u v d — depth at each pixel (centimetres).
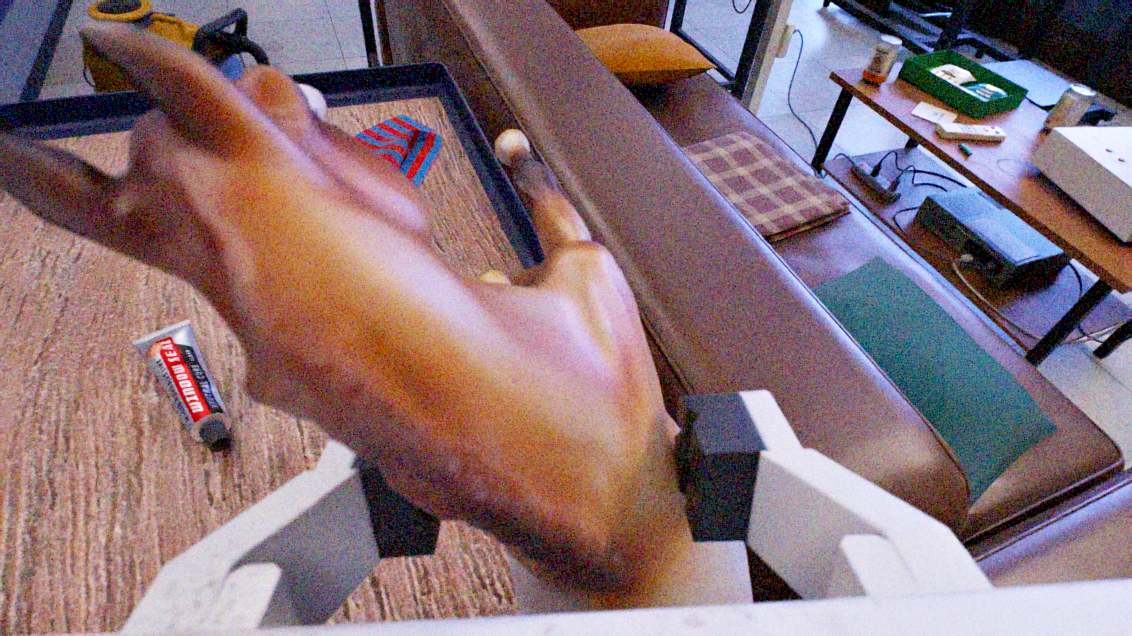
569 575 8.8
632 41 134.2
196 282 5.1
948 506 39.7
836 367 45.5
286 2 269.4
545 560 8.4
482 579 33.3
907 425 42.4
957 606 5.4
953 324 88.0
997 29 313.7
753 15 205.6
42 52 211.2
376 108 66.0
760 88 223.7
